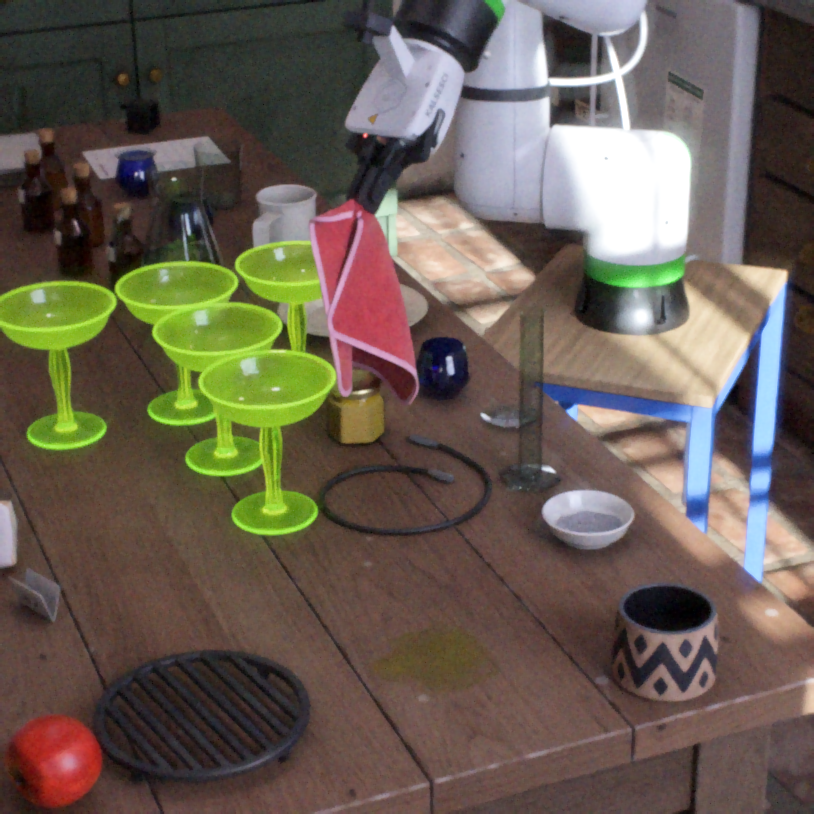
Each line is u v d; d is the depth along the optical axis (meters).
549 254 4.604
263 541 1.791
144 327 2.280
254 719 1.521
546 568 1.735
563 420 2.023
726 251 3.626
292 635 1.636
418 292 2.314
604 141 2.335
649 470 3.538
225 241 2.554
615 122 3.953
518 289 4.393
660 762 1.611
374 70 1.866
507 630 1.637
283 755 1.463
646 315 2.381
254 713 1.529
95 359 2.194
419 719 1.517
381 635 1.633
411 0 1.839
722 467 3.549
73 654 1.614
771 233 3.495
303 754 1.476
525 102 2.332
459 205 4.958
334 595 1.696
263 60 4.245
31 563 1.758
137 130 3.019
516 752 1.474
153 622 1.660
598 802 1.602
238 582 1.721
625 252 2.350
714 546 1.767
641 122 3.844
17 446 1.987
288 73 4.282
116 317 2.311
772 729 2.769
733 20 3.438
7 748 1.405
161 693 1.558
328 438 1.991
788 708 1.562
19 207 2.699
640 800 1.621
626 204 2.321
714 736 1.541
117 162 2.884
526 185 2.351
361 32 1.787
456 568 1.737
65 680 1.577
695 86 3.610
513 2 2.296
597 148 2.329
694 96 3.621
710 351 2.337
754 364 3.641
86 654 1.614
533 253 4.612
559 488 1.879
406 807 1.441
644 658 1.520
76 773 1.387
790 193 3.408
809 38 3.261
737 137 3.524
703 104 3.594
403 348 1.881
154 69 4.124
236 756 1.475
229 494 1.879
